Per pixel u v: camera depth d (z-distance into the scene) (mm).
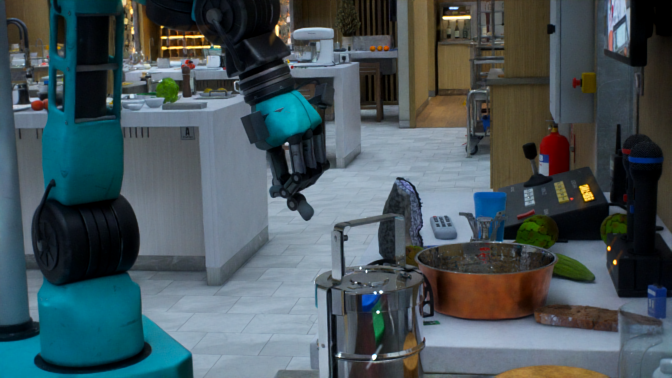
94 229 1383
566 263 1731
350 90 9844
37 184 5776
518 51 7115
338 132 9440
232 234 5618
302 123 1112
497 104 7196
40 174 5763
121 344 1408
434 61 17436
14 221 1534
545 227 1903
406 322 1121
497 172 7273
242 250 5841
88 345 1386
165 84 5747
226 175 5501
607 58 3696
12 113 1522
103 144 1375
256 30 1118
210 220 5348
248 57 1105
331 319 1126
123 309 1418
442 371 1414
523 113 7177
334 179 8853
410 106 12656
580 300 1609
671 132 2075
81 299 1391
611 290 1661
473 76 9961
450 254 1684
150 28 17828
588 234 2023
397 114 14552
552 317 1481
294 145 1112
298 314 4836
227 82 9838
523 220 2056
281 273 5627
